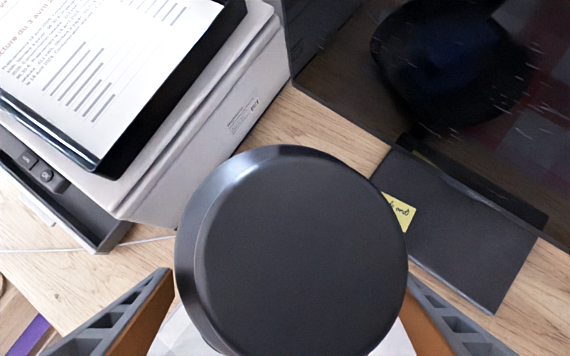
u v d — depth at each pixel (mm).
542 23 132
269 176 61
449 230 369
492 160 230
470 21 152
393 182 394
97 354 63
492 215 368
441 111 222
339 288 57
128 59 319
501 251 355
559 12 125
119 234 405
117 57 322
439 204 379
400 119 265
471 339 68
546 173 205
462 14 152
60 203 438
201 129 333
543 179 212
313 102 457
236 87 346
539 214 248
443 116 225
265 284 56
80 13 347
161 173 311
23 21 354
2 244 444
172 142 307
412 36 183
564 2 121
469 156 245
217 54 318
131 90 307
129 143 273
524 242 356
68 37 338
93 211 428
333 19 215
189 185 376
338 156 427
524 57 149
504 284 345
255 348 54
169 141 300
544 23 132
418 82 212
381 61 219
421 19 169
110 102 305
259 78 380
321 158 63
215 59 316
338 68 262
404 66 208
